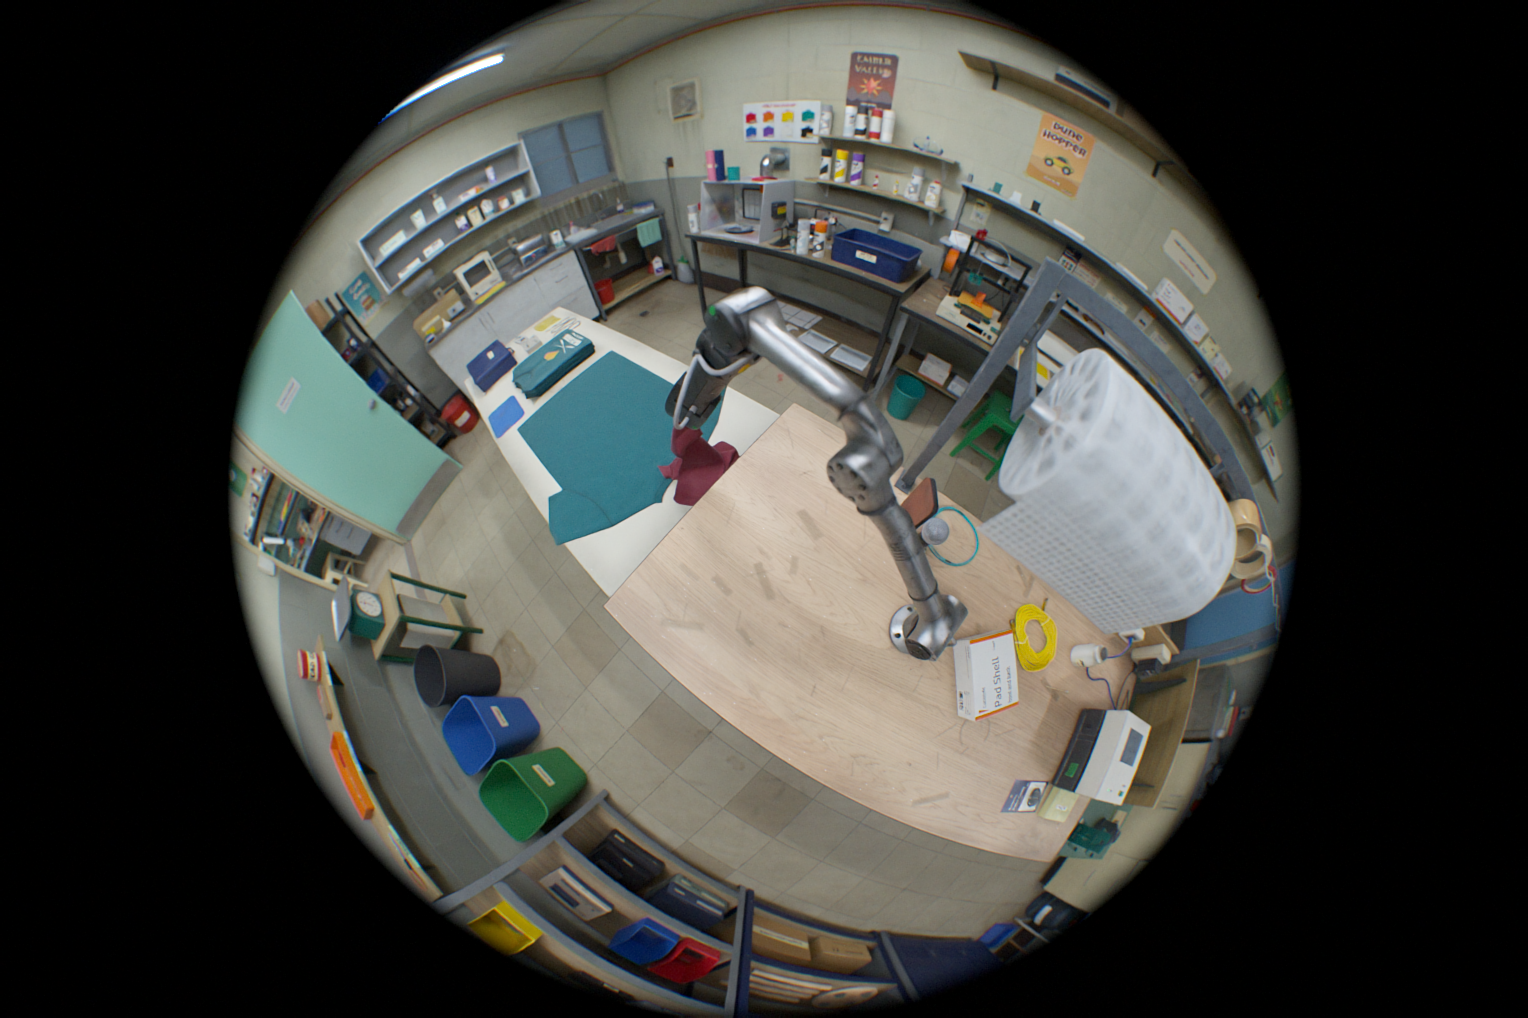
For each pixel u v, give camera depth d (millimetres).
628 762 1018
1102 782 190
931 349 1859
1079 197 500
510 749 803
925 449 567
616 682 1203
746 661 521
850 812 905
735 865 763
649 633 542
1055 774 321
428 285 1182
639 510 745
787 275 2113
